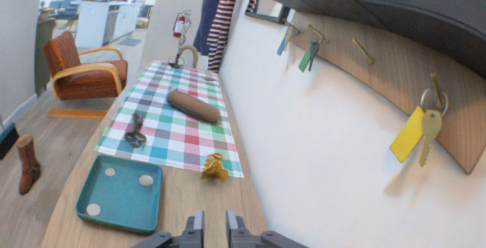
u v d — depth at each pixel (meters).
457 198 0.095
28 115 1.305
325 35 0.301
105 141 0.377
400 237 0.144
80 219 0.232
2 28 0.633
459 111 0.098
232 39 1.022
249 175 0.447
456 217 0.091
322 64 0.322
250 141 0.563
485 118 0.069
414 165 0.150
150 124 0.478
